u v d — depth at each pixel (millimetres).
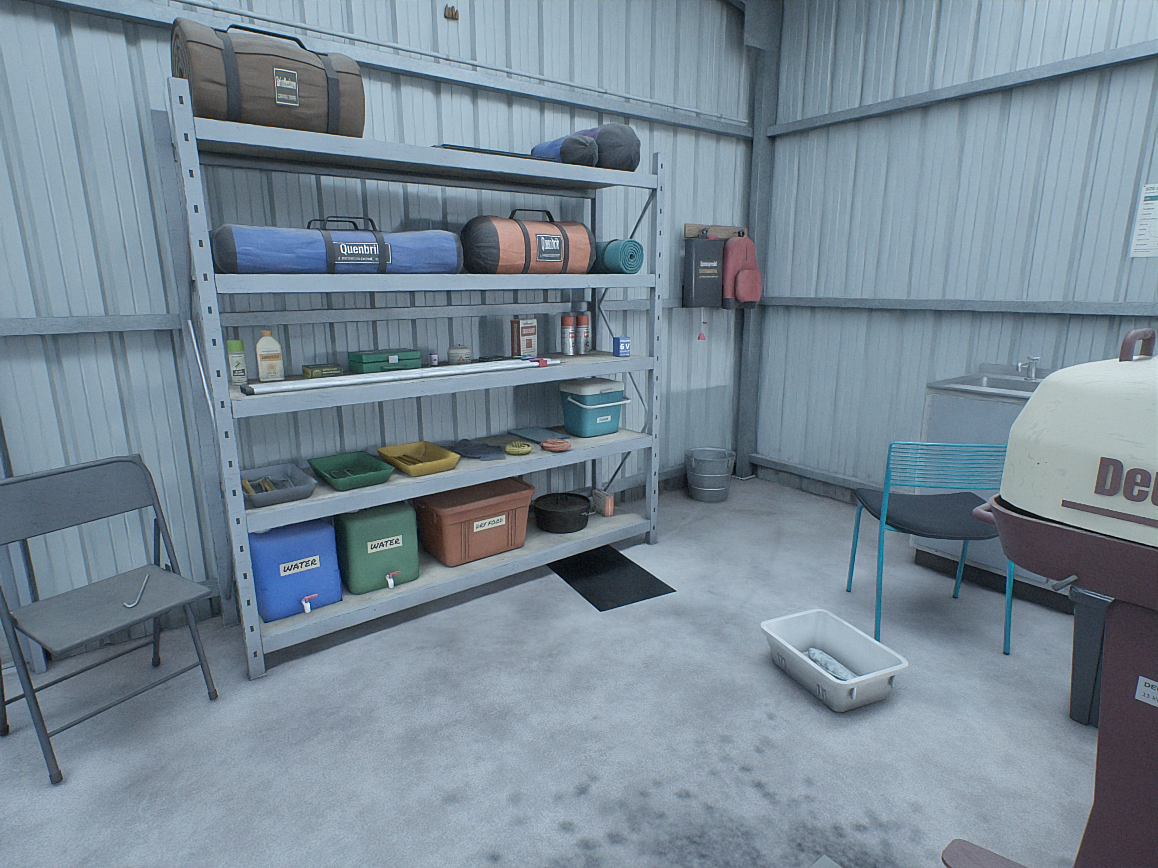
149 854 1633
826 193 3955
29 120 2167
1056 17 2974
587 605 2847
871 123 3686
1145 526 677
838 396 4083
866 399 3968
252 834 1687
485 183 3049
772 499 4194
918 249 3582
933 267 3534
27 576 2343
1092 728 2063
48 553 2402
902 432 3799
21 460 2306
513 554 3038
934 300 3487
